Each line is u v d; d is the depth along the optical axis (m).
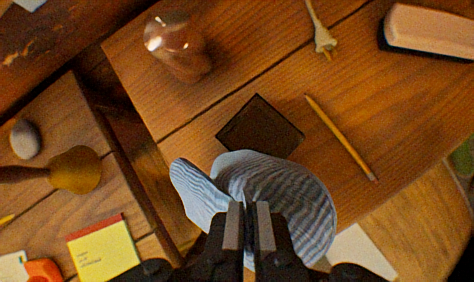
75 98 0.498
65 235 0.459
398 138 0.340
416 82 0.345
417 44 0.312
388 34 0.325
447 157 0.970
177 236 1.163
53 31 0.422
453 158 0.939
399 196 1.004
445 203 0.955
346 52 0.372
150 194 1.218
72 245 0.445
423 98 0.340
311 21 0.388
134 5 0.491
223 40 0.412
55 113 0.502
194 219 0.180
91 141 0.476
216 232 0.098
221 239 0.093
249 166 0.175
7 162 0.511
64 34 0.438
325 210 0.133
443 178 0.973
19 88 0.484
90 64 0.591
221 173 0.176
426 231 0.956
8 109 0.555
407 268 0.948
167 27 0.283
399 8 0.313
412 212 0.982
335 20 0.382
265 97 0.385
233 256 0.077
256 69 0.394
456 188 0.953
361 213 0.335
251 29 0.405
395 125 0.343
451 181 0.963
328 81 0.371
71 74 0.508
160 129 0.410
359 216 0.335
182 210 1.177
